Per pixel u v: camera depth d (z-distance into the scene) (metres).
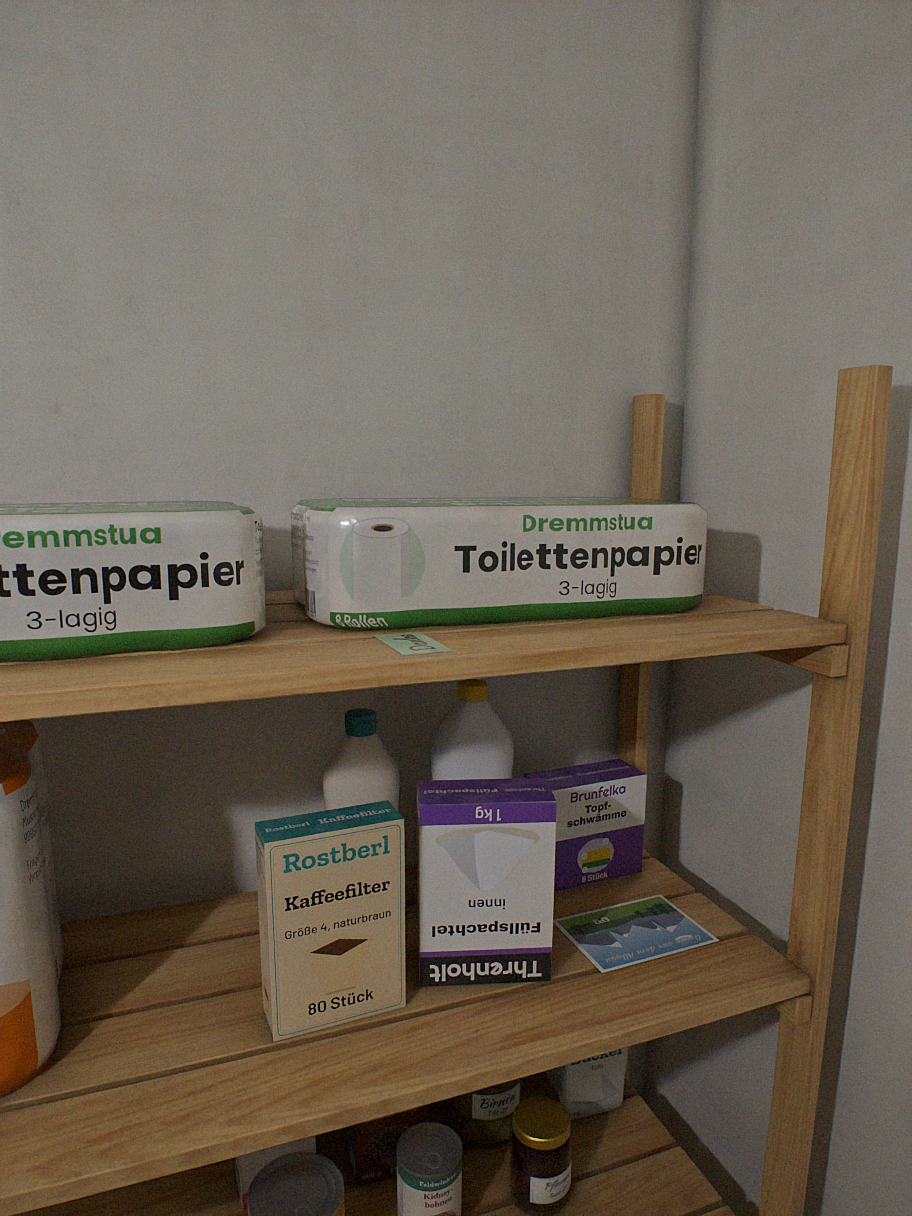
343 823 0.712
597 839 0.977
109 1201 0.940
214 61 0.817
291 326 0.889
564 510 0.731
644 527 0.759
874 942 0.838
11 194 0.774
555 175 0.968
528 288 0.980
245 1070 0.673
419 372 0.949
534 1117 0.942
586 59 0.957
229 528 0.618
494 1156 1.013
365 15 0.861
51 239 0.793
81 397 0.827
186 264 0.841
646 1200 0.949
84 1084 0.653
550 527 0.729
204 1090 0.650
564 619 0.752
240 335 0.872
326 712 0.978
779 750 0.955
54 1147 0.590
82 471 0.839
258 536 0.647
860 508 0.718
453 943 0.780
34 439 0.818
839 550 0.743
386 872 0.724
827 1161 0.912
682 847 1.145
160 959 0.825
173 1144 0.596
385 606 0.692
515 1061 0.687
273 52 0.835
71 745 0.880
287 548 0.929
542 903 0.779
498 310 0.971
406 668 0.589
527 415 1.007
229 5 0.813
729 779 1.043
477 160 0.931
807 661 0.761
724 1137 1.087
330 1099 0.643
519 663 0.621
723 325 1.003
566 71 0.951
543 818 0.764
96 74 0.782
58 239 0.795
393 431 0.950
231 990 0.782
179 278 0.841
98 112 0.788
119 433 0.845
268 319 0.879
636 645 0.657
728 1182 1.083
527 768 1.093
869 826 0.837
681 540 0.771
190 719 0.922
